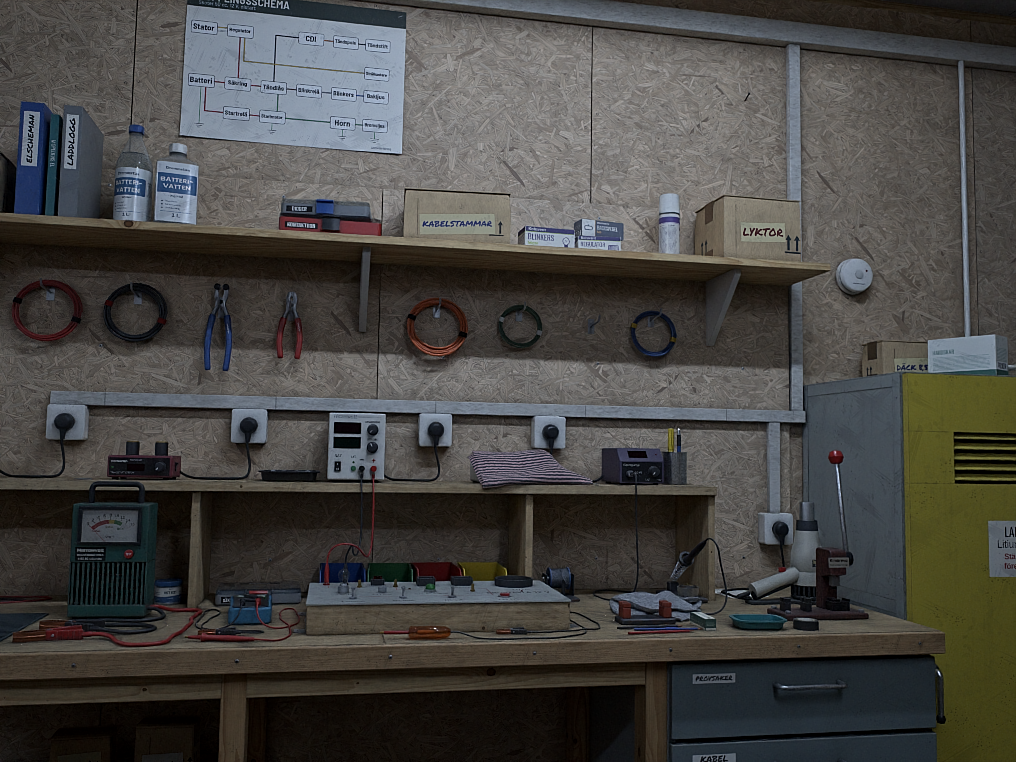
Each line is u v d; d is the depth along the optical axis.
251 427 2.199
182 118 2.296
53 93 2.248
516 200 2.440
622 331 2.469
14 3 2.246
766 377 2.539
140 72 2.291
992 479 2.124
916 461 2.088
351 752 2.263
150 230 2.038
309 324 2.310
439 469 2.282
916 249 2.677
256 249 2.212
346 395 2.314
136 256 2.242
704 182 2.564
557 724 2.367
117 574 1.865
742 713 1.799
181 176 2.120
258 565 2.242
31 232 2.075
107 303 2.194
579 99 2.511
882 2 2.946
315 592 1.870
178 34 2.317
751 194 2.589
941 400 2.113
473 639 1.716
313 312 2.314
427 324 2.368
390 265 2.361
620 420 2.448
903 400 2.113
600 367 2.449
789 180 2.594
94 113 2.263
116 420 2.204
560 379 2.425
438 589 1.939
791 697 1.821
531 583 2.005
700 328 2.513
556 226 2.456
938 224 2.698
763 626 1.852
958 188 2.720
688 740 2.241
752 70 2.619
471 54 2.461
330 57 2.385
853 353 2.612
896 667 1.870
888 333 2.638
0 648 1.574
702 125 2.576
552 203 2.458
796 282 2.514
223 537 2.231
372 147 2.386
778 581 2.198
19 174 2.011
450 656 1.675
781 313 2.563
